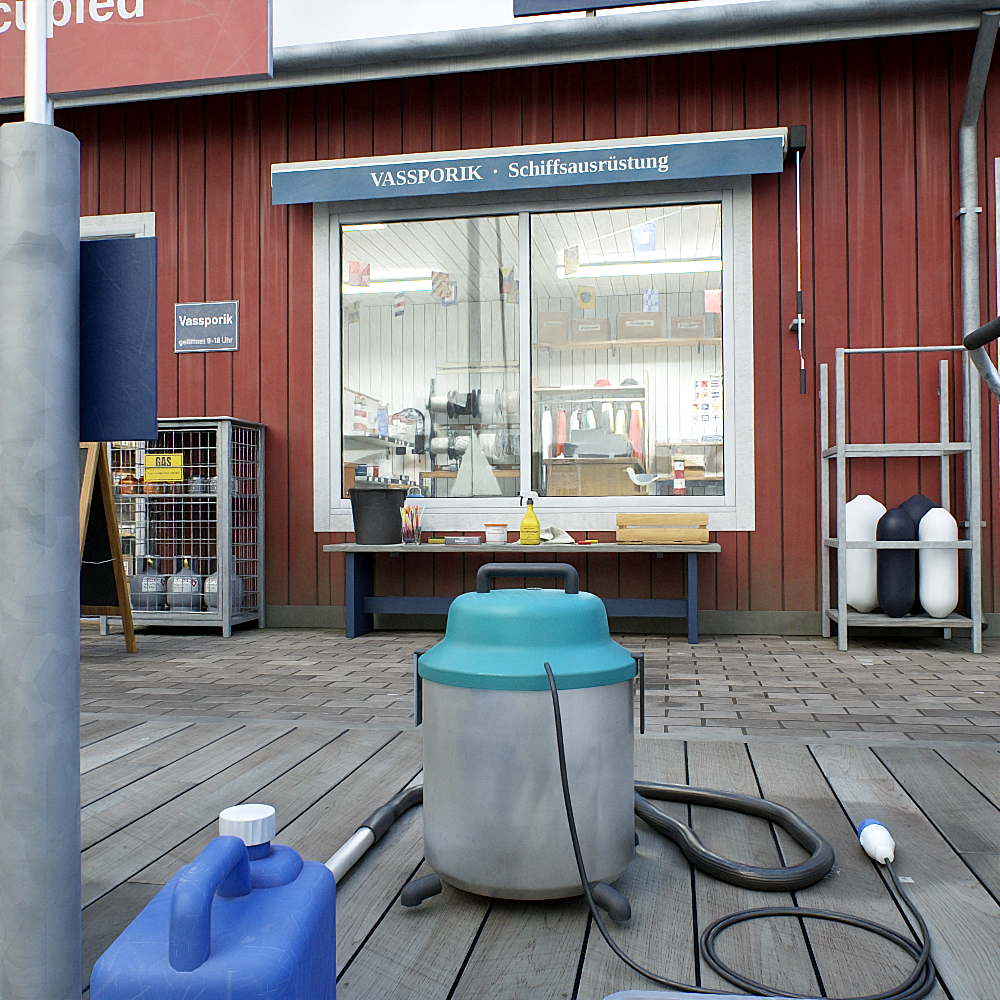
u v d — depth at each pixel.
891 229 4.463
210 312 5.041
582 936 1.329
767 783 2.065
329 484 4.921
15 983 0.487
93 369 0.526
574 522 4.700
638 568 4.650
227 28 0.489
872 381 4.471
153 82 0.496
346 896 1.471
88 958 1.266
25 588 0.488
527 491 4.434
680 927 1.354
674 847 1.677
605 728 1.407
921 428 4.431
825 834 1.737
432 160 4.668
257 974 0.734
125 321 0.523
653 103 4.660
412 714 2.810
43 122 0.505
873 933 1.329
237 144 5.035
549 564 1.521
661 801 1.944
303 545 4.948
